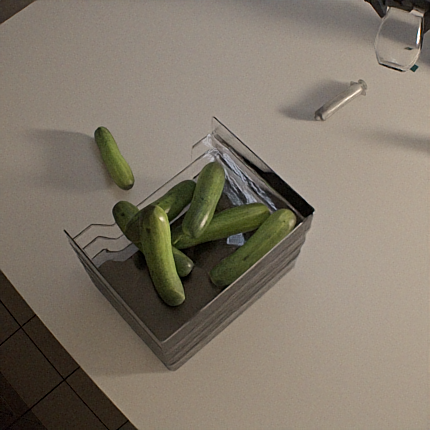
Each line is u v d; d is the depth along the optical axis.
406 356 1.065
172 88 1.335
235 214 0.933
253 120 1.297
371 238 1.174
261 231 0.914
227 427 1.009
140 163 1.247
